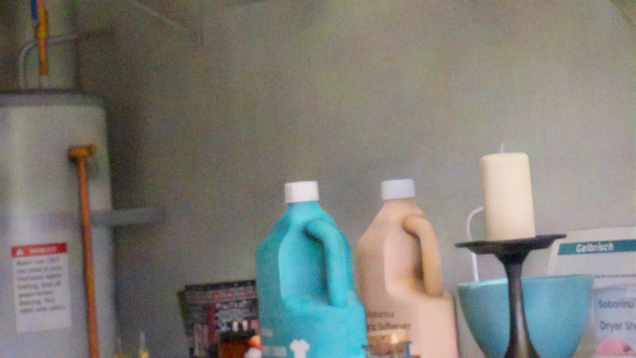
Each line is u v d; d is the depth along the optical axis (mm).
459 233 2779
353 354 1836
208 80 3574
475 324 1964
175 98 3718
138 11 3880
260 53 3367
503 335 1938
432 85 2837
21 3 4139
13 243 3511
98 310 3629
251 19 3397
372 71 3002
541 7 2573
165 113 3766
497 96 2678
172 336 3763
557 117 2546
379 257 1970
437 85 2824
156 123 3809
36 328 3508
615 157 2432
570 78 2517
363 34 3025
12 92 3552
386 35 2958
